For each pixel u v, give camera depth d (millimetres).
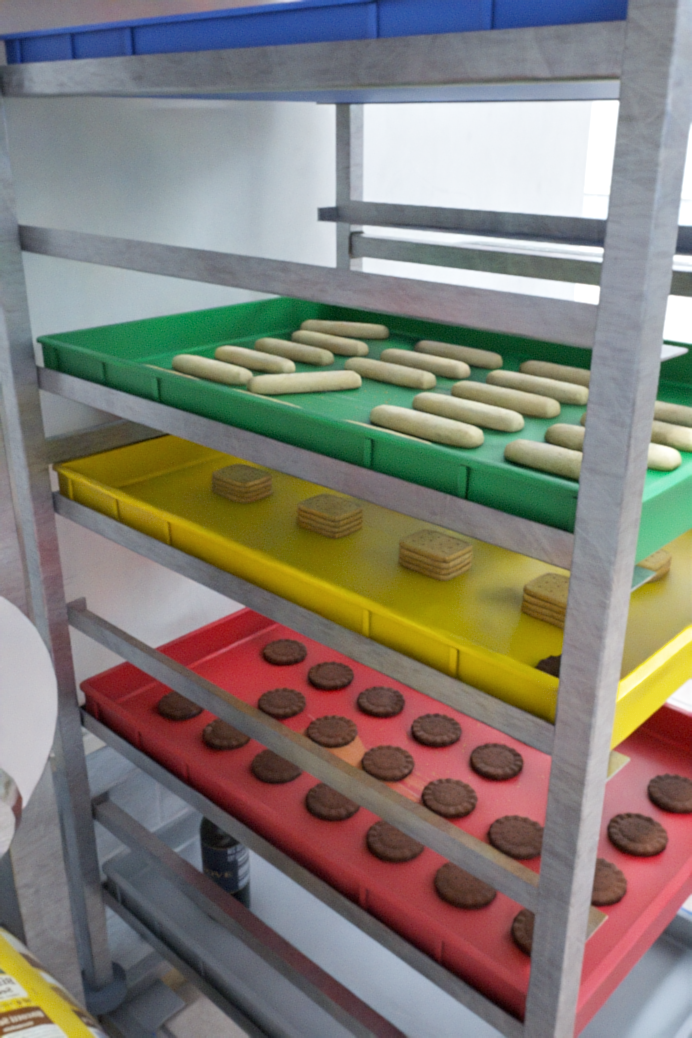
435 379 867
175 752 909
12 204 814
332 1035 953
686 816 887
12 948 801
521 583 778
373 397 837
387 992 1000
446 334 1046
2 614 515
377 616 660
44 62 731
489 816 886
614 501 465
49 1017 715
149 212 998
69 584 1048
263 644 1176
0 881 869
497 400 802
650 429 464
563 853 554
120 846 1204
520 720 582
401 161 1259
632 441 453
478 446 711
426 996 996
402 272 1319
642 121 404
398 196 1272
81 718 1019
